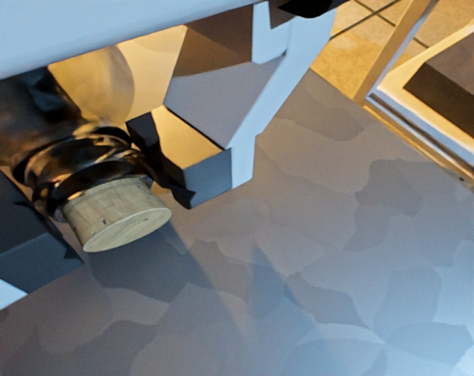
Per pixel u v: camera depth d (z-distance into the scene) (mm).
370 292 75
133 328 74
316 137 87
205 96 60
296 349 72
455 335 72
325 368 71
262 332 73
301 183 84
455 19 1113
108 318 75
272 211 82
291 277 77
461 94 678
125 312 75
